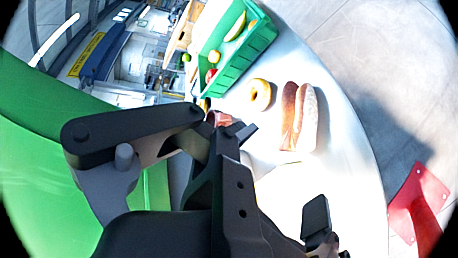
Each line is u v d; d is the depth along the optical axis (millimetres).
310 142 242
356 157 189
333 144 232
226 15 520
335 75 933
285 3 1386
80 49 2383
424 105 324
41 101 72
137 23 4047
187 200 53
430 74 252
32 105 59
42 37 880
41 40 885
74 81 2071
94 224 86
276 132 302
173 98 3459
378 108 638
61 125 96
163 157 61
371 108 684
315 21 1066
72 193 81
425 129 314
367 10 602
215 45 653
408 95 436
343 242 157
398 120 505
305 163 276
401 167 441
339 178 208
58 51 1706
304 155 282
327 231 60
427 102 300
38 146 60
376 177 149
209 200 54
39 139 63
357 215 157
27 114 51
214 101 653
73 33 2110
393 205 408
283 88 297
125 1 4435
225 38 563
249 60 438
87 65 2105
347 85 847
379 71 621
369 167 165
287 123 284
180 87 4900
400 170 443
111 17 3529
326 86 255
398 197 396
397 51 469
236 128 90
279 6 1471
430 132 275
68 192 77
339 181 207
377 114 643
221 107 594
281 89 301
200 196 52
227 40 561
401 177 424
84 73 2007
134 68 5319
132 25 3856
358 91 772
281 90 300
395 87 522
